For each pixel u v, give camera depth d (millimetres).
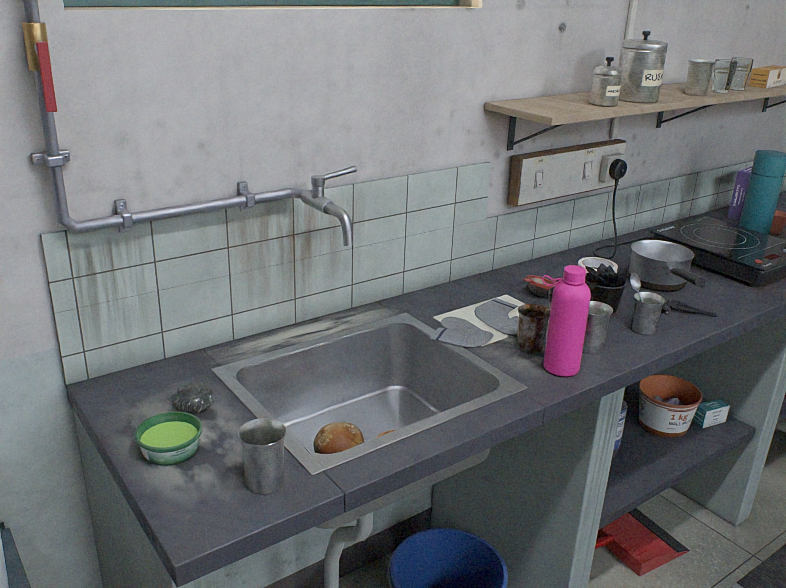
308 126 1509
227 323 1544
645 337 1642
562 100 1825
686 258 1927
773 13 2370
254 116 1431
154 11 1255
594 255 2104
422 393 1670
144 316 1427
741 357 2170
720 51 2270
